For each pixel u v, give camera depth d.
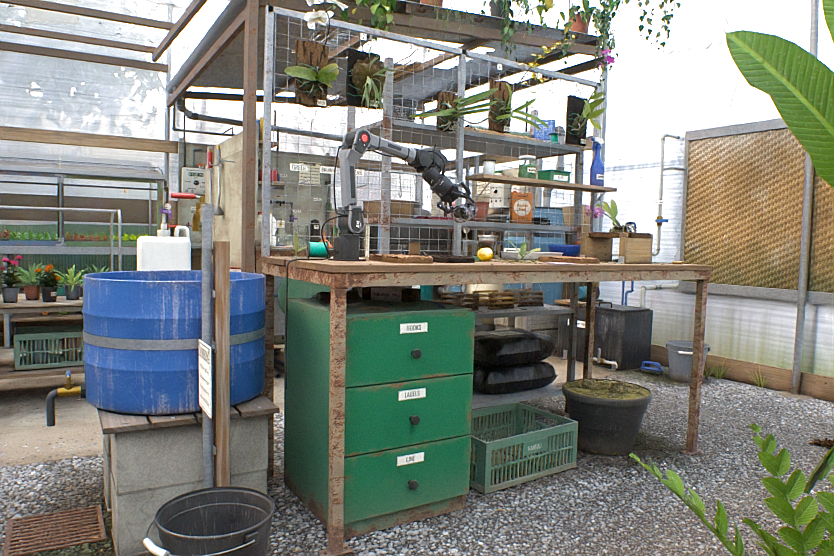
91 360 1.731
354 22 4.259
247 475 1.836
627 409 2.533
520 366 3.119
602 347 4.504
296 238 2.150
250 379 1.874
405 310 1.902
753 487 2.270
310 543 1.792
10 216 5.219
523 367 3.117
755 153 3.981
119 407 1.688
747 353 4.066
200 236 6.071
